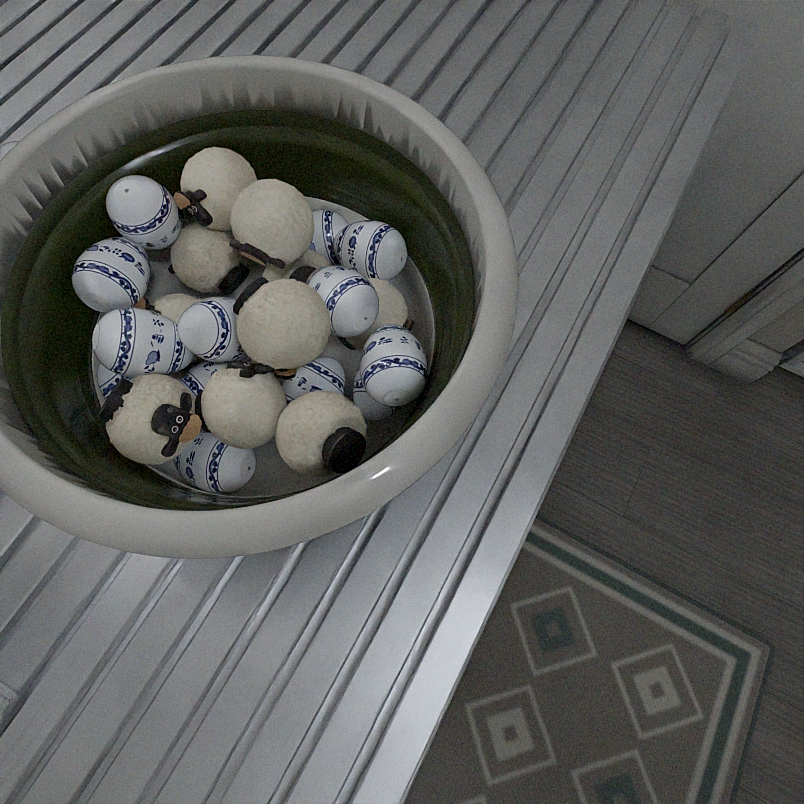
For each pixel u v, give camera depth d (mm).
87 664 345
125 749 329
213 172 359
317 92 361
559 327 443
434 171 350
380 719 348
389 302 385
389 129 358
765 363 1131
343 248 393
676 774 932
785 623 1031
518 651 998
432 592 365
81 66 543
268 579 366
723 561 1070
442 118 541
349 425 326
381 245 380
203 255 393
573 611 1025
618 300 453
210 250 393
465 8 584
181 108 366
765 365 1132
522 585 1040
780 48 673
